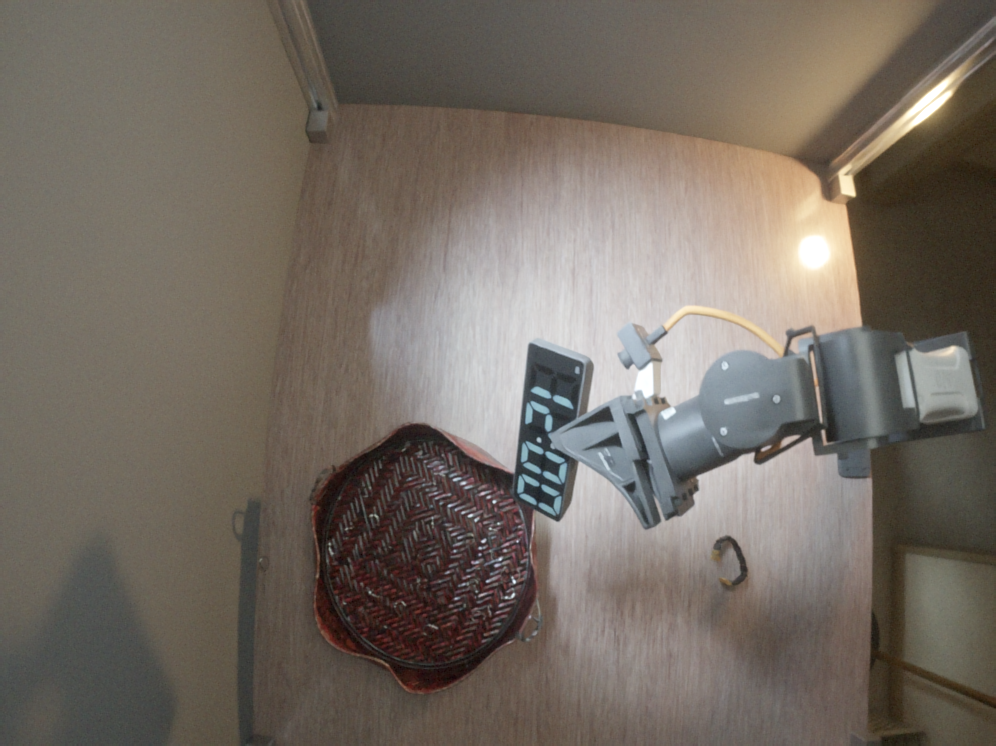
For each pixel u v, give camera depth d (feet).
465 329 2.573
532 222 2.703
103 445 1.191
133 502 1.329
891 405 0.961
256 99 1.973
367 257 2.618
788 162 2.894
